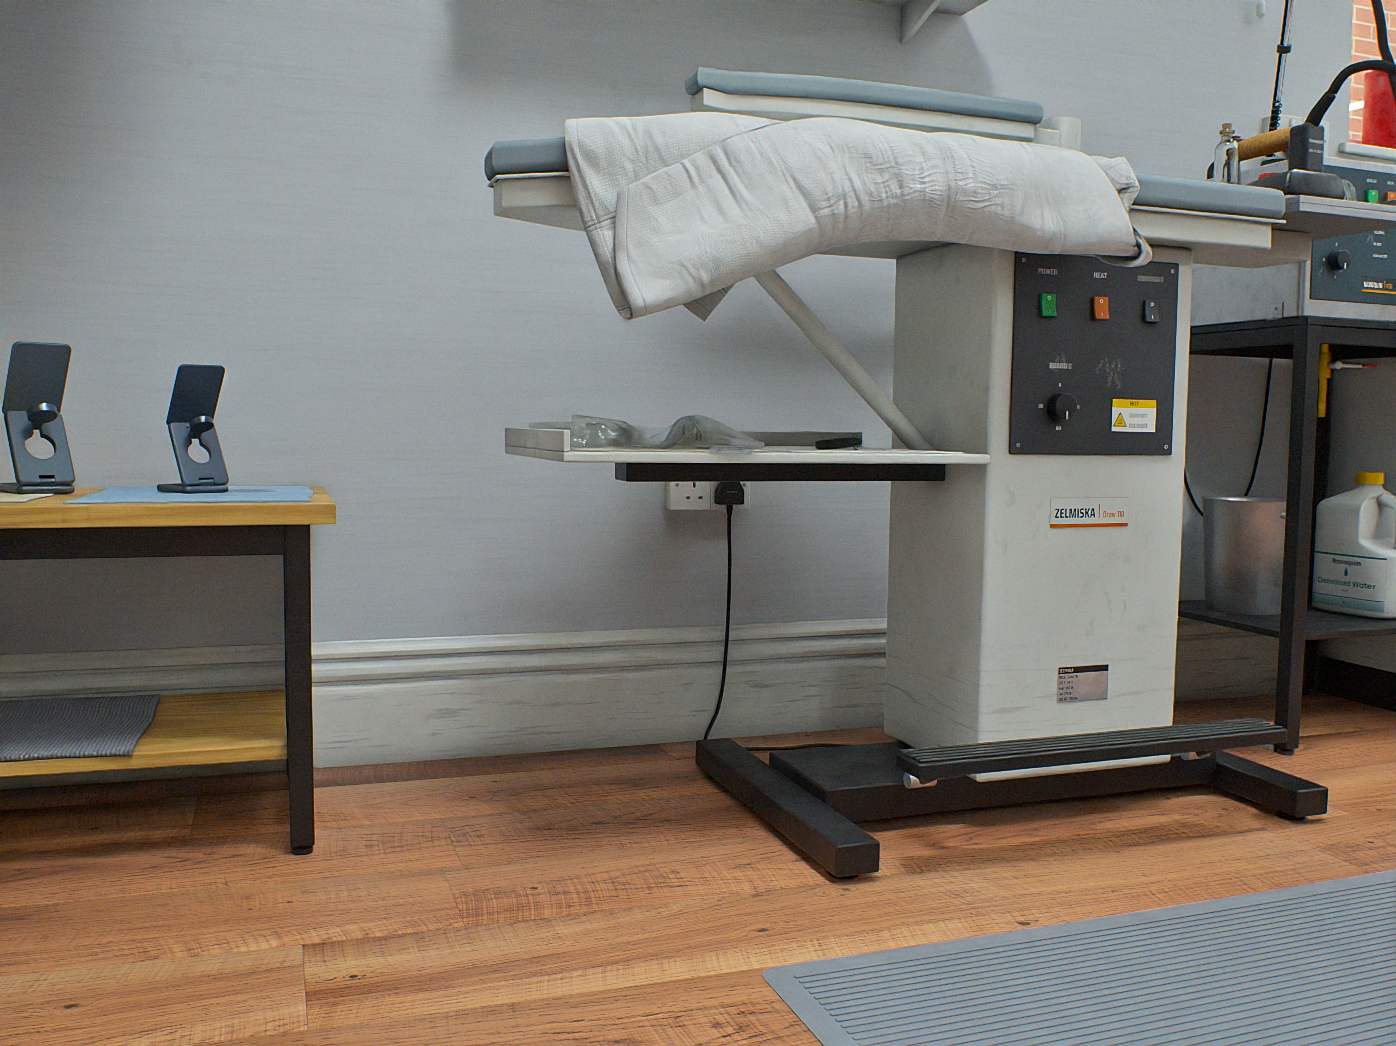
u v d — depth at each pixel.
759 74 1.843
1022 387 1.633
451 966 1.237
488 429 2.005
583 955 1.269
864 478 1.693
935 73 2.223
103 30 1.770
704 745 1.918
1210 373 2.481
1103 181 1.553
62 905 1.364
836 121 1.471
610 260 1.420
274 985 1.184
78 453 1.804
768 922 1.361
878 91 1.884
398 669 1.969
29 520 1.384
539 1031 1.106
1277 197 1.695
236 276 1.858
